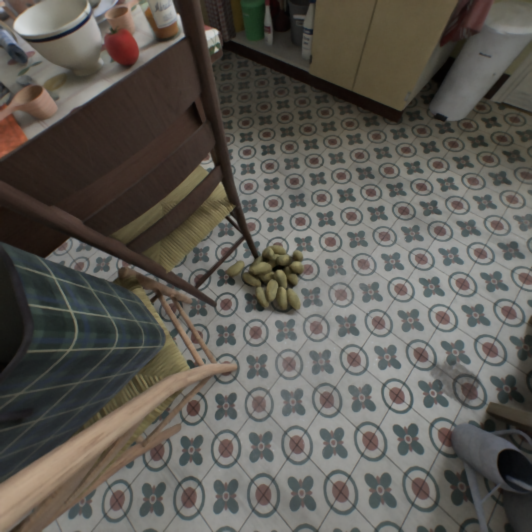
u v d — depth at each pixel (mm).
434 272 965
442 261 980
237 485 752
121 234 639
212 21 1538
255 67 1644
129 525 737
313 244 1064
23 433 294
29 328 215
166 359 500
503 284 922
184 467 783
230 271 991
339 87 1387
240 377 875
